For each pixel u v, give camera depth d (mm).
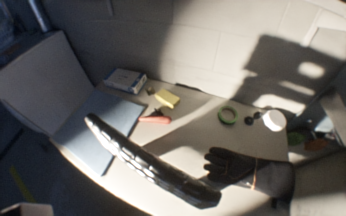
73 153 463
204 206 170
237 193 378
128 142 207
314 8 259
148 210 348
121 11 534
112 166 448
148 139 535
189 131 562
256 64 490
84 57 938
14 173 903
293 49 379
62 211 786
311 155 761
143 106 657
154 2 459
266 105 616
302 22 306
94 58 893
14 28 1119
